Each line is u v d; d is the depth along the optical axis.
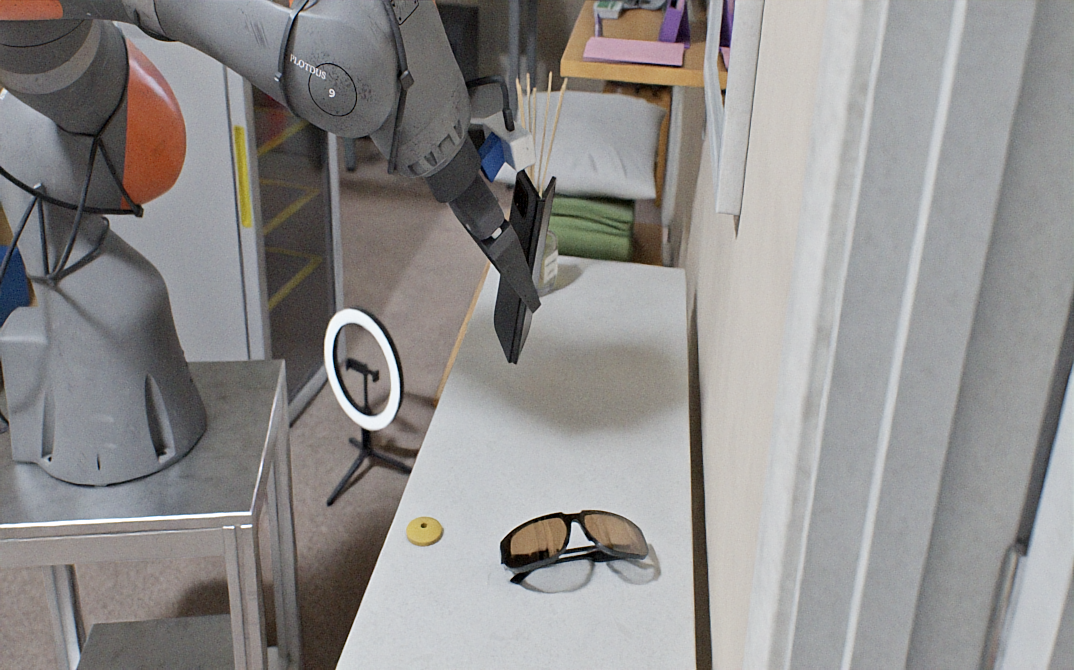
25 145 1.226
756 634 0.541
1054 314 0.431
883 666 0.491
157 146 1.264
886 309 0.442
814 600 0.499
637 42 1.608
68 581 1.711
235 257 2.459
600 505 1.027
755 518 0.672
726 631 0.803
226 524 1.319
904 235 0.429
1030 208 0.418
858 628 0.486
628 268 1.529
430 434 1.124
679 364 1.283
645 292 1.459
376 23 0.832
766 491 0.533
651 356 1.298
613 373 1.256
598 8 1.805
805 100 0.586
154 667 1.639
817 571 0.493
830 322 0.454
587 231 2.152
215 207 2.427
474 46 4.571
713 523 0.979
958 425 0.455
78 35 1.076
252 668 1.406
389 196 4.242
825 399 0.461
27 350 1.353
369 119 0.862
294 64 0.833
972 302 0.423
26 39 1.038
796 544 0.496
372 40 0.824
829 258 0.444
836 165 0.430
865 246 0.433
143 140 1.240
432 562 0.943
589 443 1.122
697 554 1.157
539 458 1.093
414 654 0.846
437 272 3.624
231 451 1.432
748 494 0.718
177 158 1.314
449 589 0.913
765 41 0.826
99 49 1.131
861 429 0.463
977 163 0.403
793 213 0.599
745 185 0.900
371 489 2.520
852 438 0.465
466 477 1.058
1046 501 0.449
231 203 2.411
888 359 0.449
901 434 0.448
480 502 1.023
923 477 0.453
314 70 0.831
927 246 0.417
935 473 0.452
